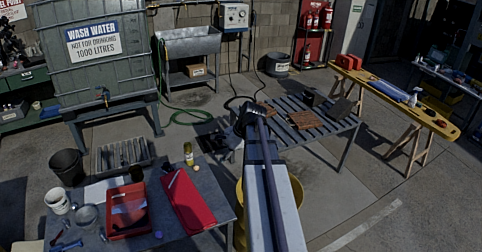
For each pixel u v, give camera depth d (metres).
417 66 3.158
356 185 2.123
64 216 1.029
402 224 1.749
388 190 2.068
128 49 1.931
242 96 3.396
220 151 2.447
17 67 2.016
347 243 1.638
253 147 0.570
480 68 4.143
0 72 1.928
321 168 2.302
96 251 0.912
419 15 5.489
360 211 1.884
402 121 3.112
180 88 3.541
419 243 1.585
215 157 2.371
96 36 1.722
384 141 2.701
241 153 2.437
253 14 3.316
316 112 1.985
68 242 0.920
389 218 1.808
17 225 1.494
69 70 1.768
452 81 2.702
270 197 0.414
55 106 2.555
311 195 2.025
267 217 0.406
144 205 1.143
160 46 2.684
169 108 3.071
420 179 2.180
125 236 0.968
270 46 4.076
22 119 2.356
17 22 2.125
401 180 2.173
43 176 1.967
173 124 2.788
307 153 2.477
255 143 0.579
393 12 4.950
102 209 1.100
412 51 5.750
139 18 1.824
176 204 1.138
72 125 2.059
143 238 1.000
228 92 3.487
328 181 2.163
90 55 1.781
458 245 1.518
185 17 3.168
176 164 1.406
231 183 2.109
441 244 1.551
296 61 4.470
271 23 3.820
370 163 2.376
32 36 2.315
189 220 1.069
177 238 1.020
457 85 2.616
